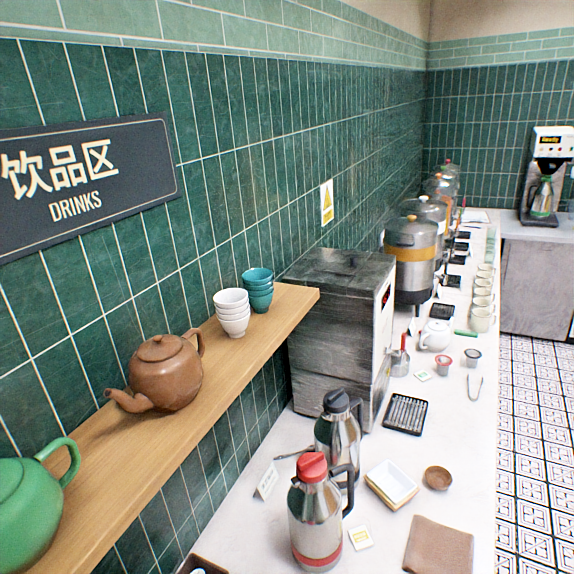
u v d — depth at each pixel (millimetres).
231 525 1044
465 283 2193
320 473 827
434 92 3228
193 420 640
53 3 531
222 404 681
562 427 2369
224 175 918
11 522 407
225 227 950
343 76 1521
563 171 2894
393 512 1045
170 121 743
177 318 836
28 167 520
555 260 2843
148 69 680
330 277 1136
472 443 1226
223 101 878
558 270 2862
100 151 614
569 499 1965
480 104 3126
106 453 590
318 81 1319
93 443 609
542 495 1994
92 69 586
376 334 1137
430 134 3375
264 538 1007
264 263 1148
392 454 1212
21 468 445
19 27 498
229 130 912
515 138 3122
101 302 657
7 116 492
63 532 483
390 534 993
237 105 927
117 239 670
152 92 695
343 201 1712
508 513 1924
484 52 2981
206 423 644
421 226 1746
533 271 2939
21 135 507
